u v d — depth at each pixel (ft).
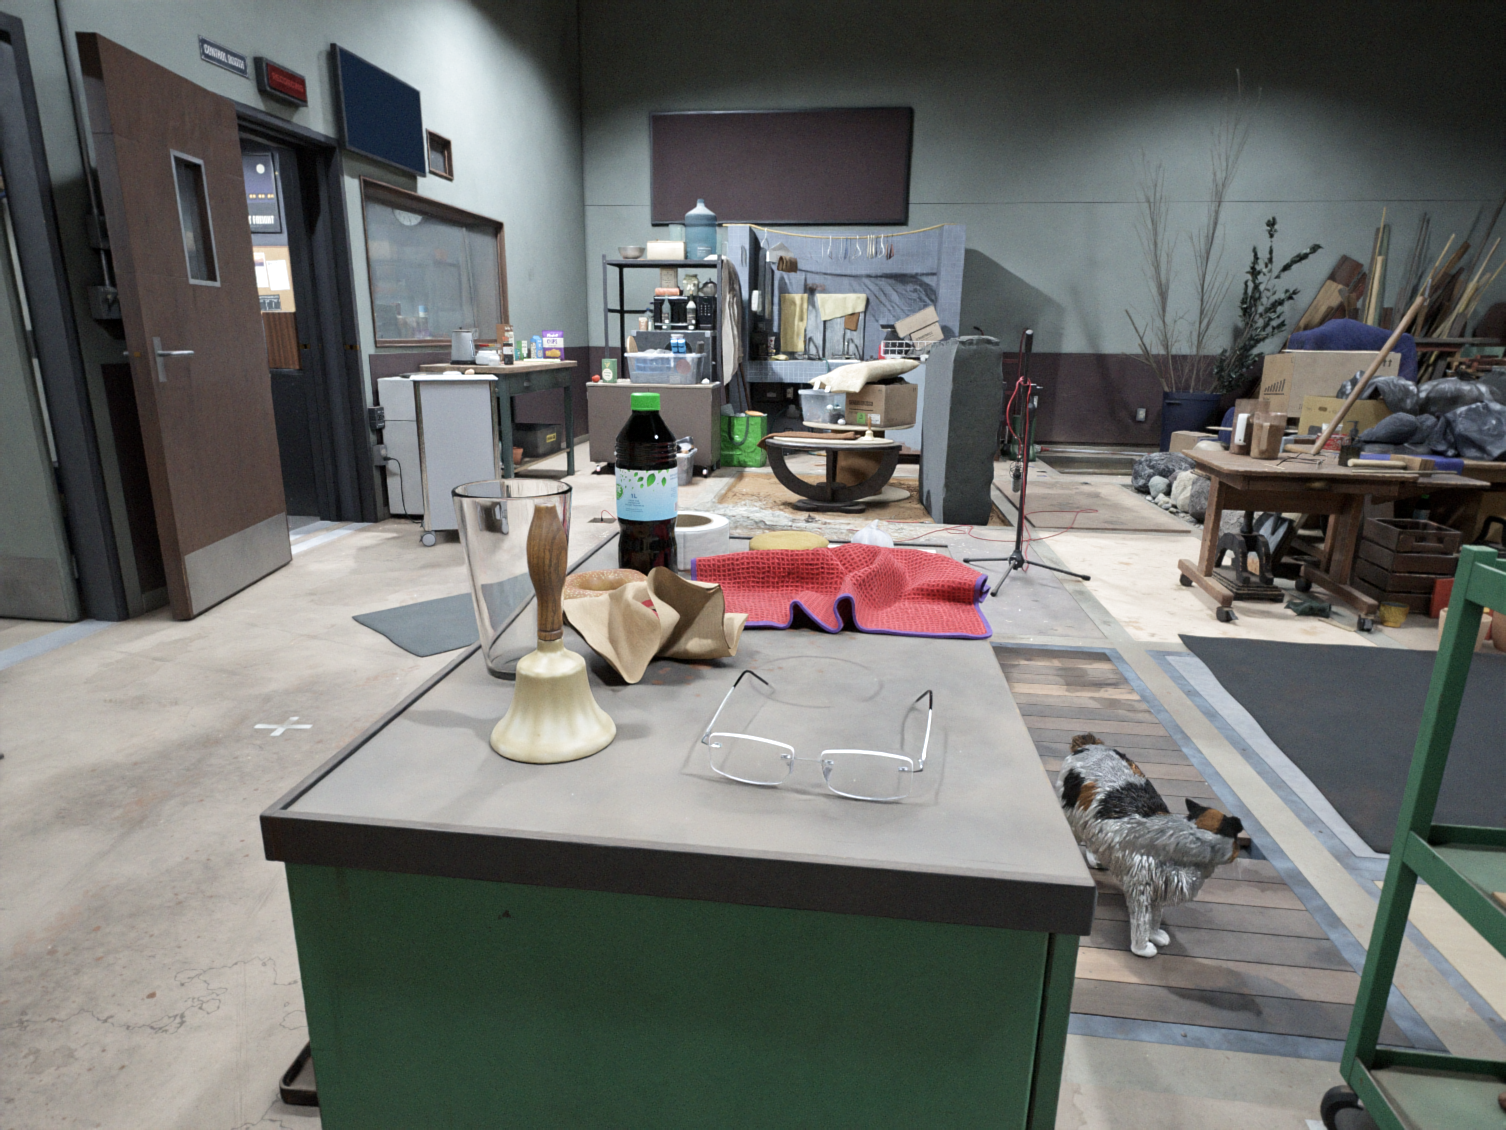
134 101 10.031
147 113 10.273
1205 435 25.164
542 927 1.571
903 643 2.515
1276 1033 4.725
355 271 15.870
